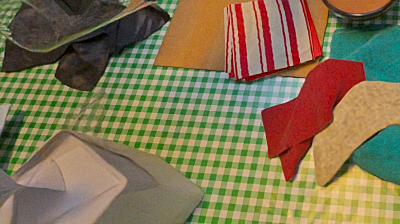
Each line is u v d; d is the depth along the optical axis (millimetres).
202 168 508
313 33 573
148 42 608
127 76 582
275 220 470
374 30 578
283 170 489
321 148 475
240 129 528
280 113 527
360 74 512
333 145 468
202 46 591
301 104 509
